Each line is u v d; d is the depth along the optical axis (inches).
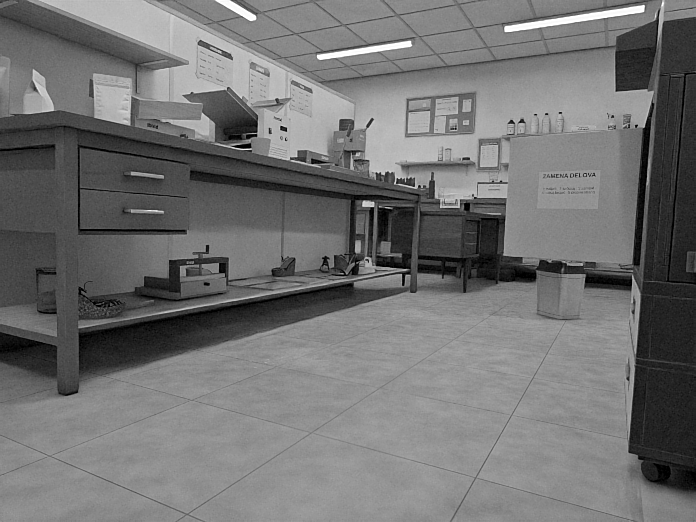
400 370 77.85
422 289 178.95
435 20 194.47
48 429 52.13
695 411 42.06
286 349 88.20
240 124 109.78
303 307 132.32
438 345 95.17
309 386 68.73
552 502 41.52
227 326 105.48
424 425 56.65
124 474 43.60
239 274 130.13
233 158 85.16
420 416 59.29
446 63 245.03
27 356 78.32
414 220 167.35
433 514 39.18
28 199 66.84
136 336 93.87
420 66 251.03
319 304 138.10
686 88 41.26
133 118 82.03
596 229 65.86
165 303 85.45
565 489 43.69
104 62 92.66
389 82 264.87
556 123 221.88
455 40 214.51
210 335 96.78
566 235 68.22
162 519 37.30
